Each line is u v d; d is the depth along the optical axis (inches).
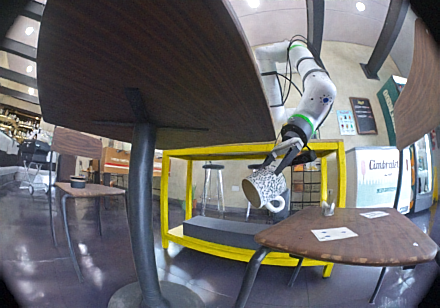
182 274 23.59
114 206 69.03
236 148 29.00
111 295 11.43
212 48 5.44
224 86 8.72
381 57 30.03
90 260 17.86
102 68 5.44
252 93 9.33
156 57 5.73
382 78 44.59
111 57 4.86
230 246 28.90
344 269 16.90
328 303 9.96
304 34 70.10
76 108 9.04
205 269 26.48
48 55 2.17
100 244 26.29
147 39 4.41
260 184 11.92
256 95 9.54
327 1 31.57
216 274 24.67
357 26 36.54
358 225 7.40
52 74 3.65
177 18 3.57
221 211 88.26
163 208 35.00
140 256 12.04
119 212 60.18
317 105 13.84
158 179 119.39
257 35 83.32
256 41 90.09
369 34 35.14
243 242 27.88
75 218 35.16
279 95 27.95
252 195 12.88
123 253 26.36
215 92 9.49
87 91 7.13
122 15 2.68
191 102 10.96
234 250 27.03
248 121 14.61
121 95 8.85
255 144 27.52
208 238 31.35
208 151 31.59
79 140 27.19
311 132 15.28
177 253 32.81
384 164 31.58
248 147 27.99
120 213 58.97
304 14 51.36
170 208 87.10
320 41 45.76
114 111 11.37
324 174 30.42
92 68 5.10
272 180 12.20
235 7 58.75
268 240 8.53
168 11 3.15
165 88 8.77
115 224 43.78
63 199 13.45
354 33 44.67
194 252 34.53
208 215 77.34
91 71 5.31
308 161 14.14
